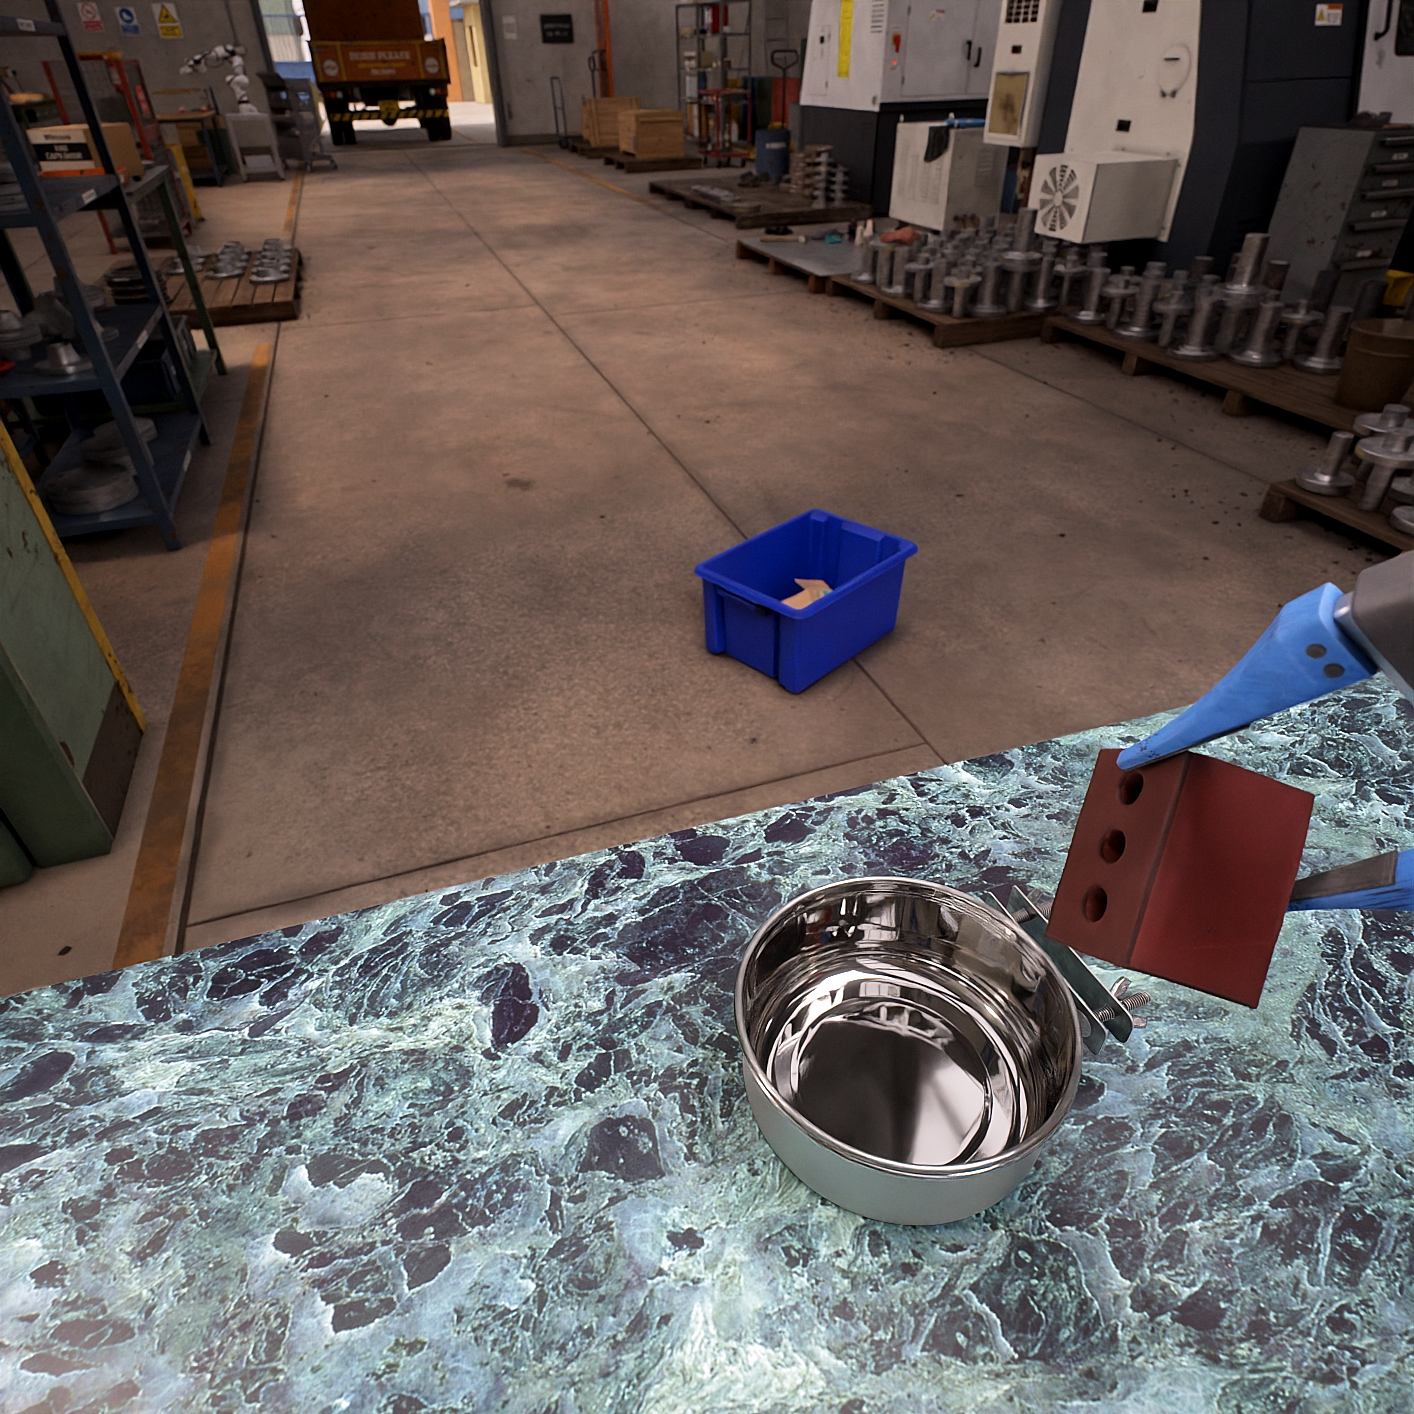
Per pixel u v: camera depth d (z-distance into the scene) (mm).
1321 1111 442
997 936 463
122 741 1883
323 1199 416
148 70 12879
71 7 12275
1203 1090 452
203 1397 355
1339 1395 349
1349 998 493
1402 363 3134
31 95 11690
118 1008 502
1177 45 4506
